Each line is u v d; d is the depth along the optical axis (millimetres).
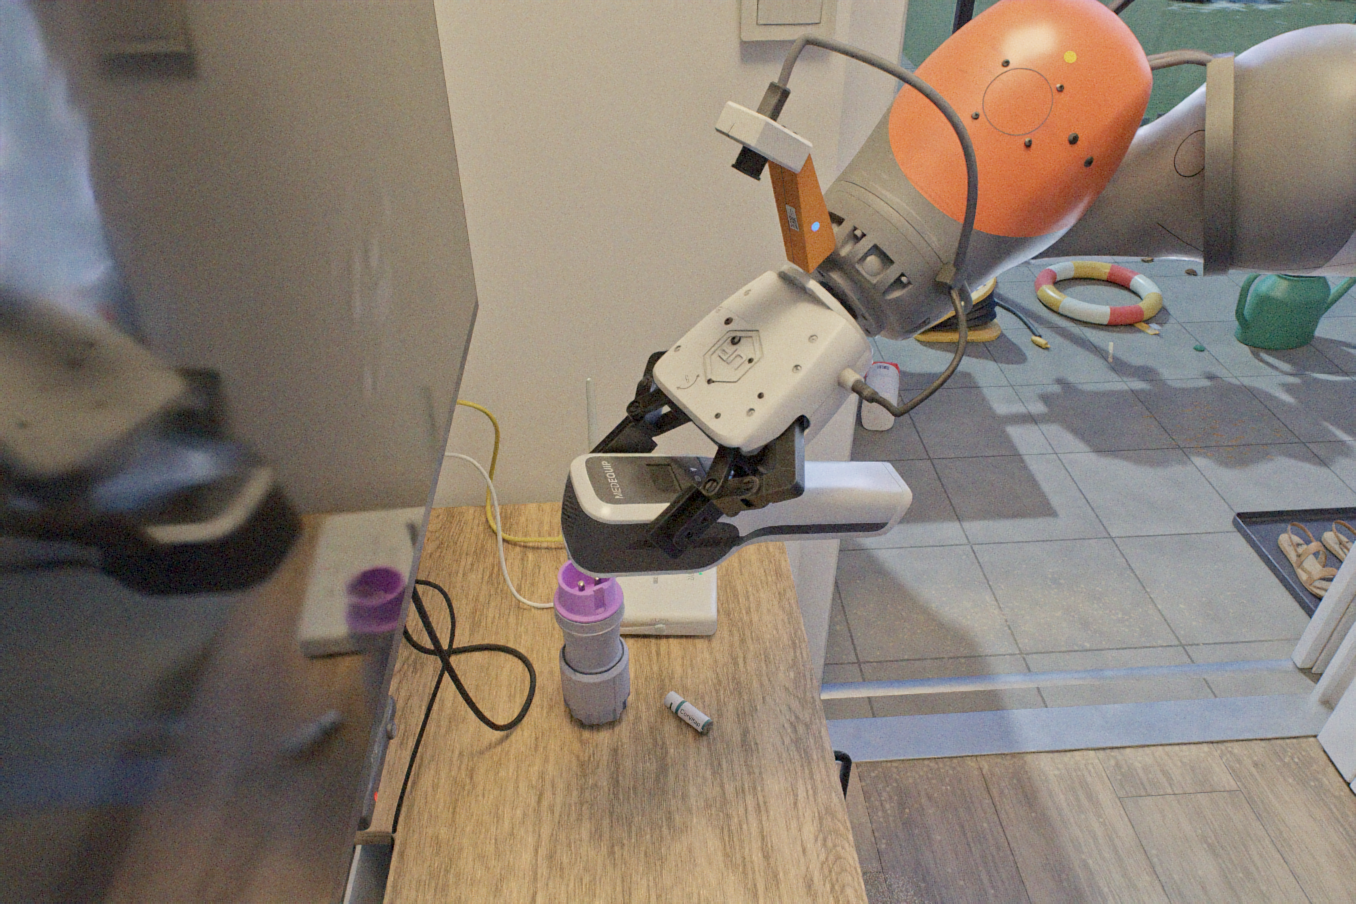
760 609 941
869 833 1421
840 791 774
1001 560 1906
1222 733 1557
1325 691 1593
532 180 879
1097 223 606
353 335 427
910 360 2548
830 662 1692
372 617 438
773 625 924
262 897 302
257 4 330
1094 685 1646
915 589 1841
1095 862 1381
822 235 512
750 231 922
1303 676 1659
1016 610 1793
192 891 256
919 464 2169
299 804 337
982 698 1625
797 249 520
